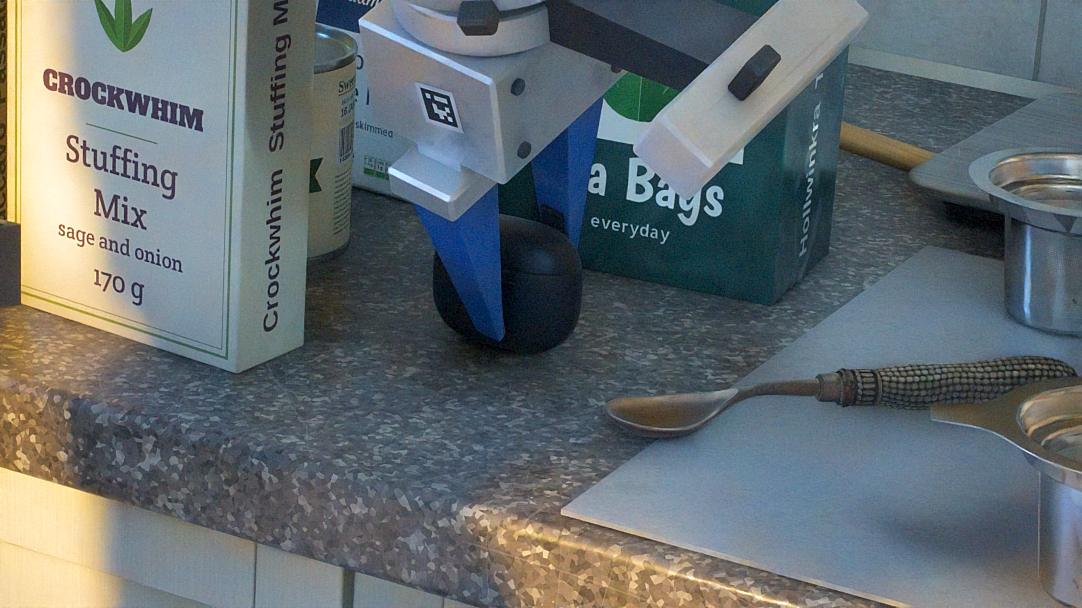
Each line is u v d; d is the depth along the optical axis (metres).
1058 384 0.995
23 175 1.157
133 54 1.109
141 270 1.134
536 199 1.250
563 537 1.007
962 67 1.553
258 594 1.101
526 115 1.043
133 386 1.104
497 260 1.112
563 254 1.136
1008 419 0.964
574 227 1.151
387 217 1.299
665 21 0.995
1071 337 1.202
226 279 1.111
